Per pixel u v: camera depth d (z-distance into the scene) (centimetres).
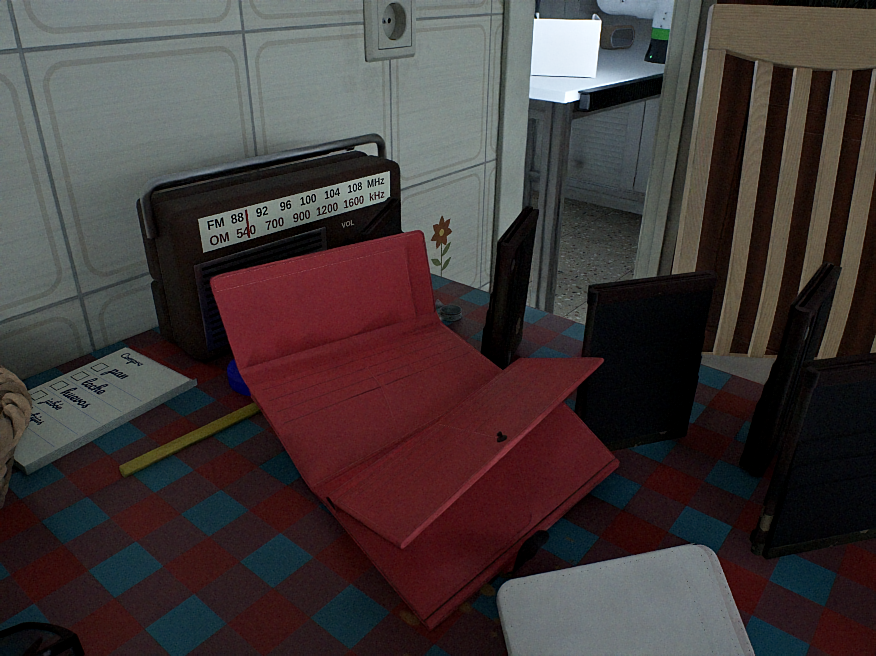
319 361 50.5
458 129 92.7
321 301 49.9
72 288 57.9
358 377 49.8
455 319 65.5
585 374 40.3
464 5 86.0
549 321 65.9
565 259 279.4
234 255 56.0
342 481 43.6
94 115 55.0
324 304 50.1
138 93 57.2
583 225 316.7
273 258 58.9
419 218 92.0
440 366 51.3
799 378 45.1
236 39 62.8
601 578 32.5
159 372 55.5
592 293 42.0
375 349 52.3
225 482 44.9
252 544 40.1
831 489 37.6
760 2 143.7
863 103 137.7
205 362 58.3
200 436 48.5
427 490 36.8
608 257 281.8
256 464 46.6
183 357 59.2
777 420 43.7
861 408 35.8
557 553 39.7
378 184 65.0
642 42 260.0
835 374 34.1
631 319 43.8
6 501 42.9
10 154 51.0
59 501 43.0
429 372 50.7
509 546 38.4
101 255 59.1
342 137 76.8
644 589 32.3
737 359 113.9
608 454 43.9
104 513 42.2
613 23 300.4
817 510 38.2
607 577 32.5
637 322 44.1
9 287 53.8
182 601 36.4
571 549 40.0
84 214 56.8
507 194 105.1
